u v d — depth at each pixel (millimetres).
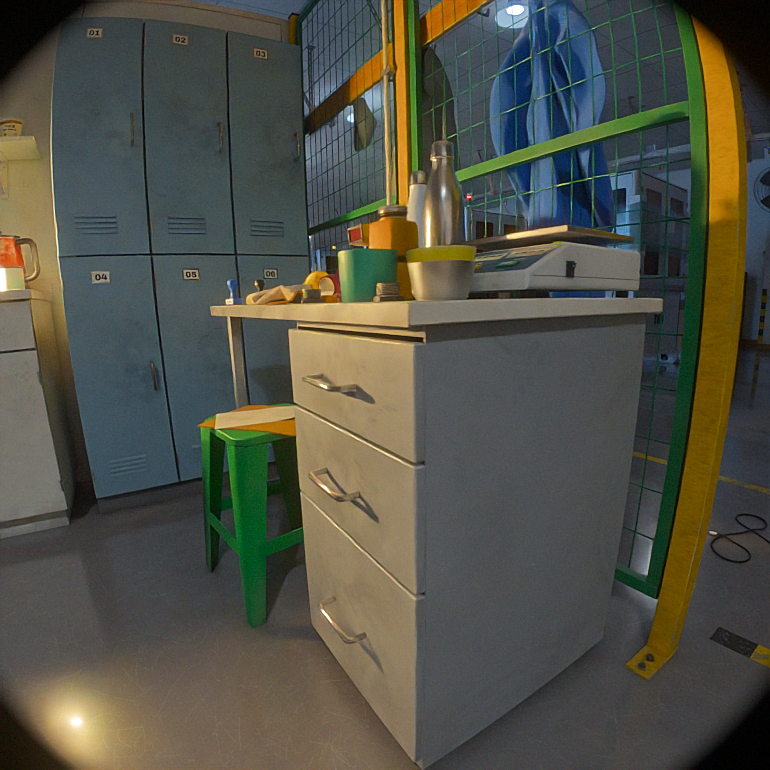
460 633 590
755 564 1081
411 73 1252
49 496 1339
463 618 587
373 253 601
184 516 1513
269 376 1741
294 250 1706
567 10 856
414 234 757
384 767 638
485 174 1095
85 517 1491
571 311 564
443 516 528
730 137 599
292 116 1600
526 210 1144
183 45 1342
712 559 1133
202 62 1389
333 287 1043
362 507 616
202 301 1554
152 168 1382
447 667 590
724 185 627
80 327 1354
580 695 753
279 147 1598
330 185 8192
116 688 775
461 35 3303
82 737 647
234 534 1391
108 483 1480
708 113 619
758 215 5905
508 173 1116
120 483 1503
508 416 561
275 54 1516
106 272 1367
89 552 1266
